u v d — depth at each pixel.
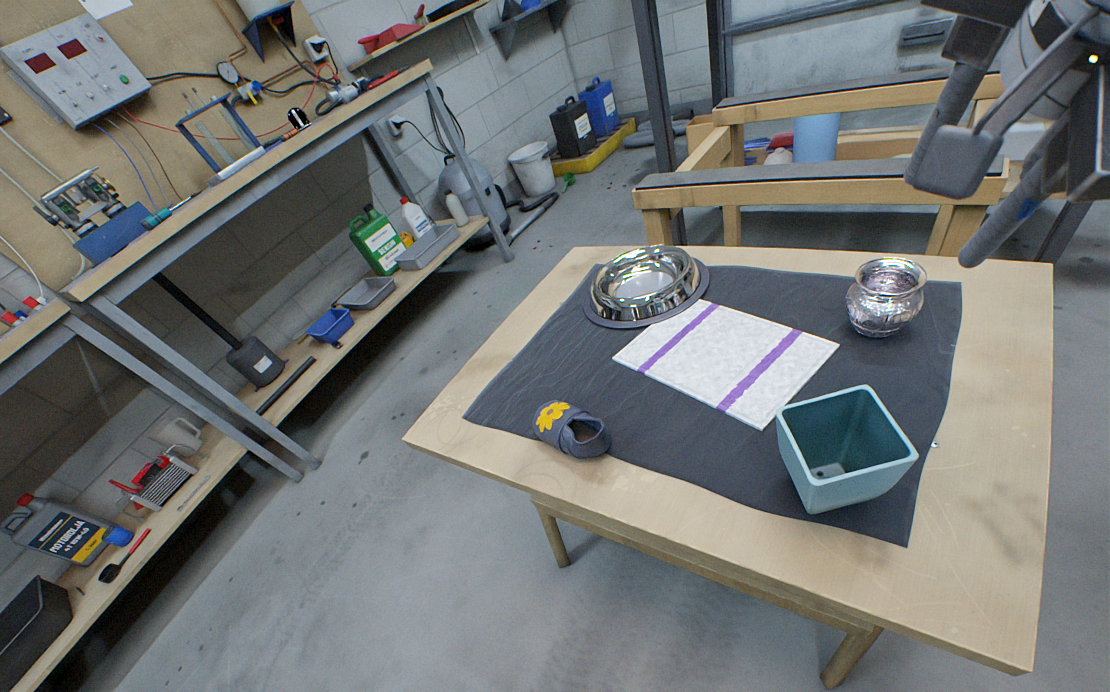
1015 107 0.142
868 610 0.329
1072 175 0.147
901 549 0.346
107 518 1.525
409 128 2.042
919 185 0.162
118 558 1.345
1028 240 1.229
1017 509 0.332
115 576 1.286
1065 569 0.742
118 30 1.143
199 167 1.427
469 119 2.296
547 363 0.631
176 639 1.397
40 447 1.311
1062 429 0.884
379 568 1.274
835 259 0.579
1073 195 0.147
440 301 2.198
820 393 0.457
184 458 1.604
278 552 1.474
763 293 0.579
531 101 2.599
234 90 1.429
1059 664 0.670
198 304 1.581
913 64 1.985
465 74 2.177
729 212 1.209
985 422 0.382
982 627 0.296
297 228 1.791
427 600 1.155
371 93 1.366
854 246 1.454
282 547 1.482
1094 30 0.125
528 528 1.186
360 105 1.353
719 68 1.416
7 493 1.269
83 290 0.960
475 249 2.475
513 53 2.367
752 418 0.461
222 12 1.309
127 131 1.241
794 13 2.030
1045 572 0.751
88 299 0.983
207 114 1.392
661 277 0.665
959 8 0.157
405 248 1.950
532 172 2.559
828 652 0.803
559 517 0.881
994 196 0.542
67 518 1.303
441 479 1.405
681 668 0.872
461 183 2.108
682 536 0.416
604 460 0.496
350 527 1.419
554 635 0.994
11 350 0.909
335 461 1.671
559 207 2.459
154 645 1.418
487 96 2.335
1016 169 1.016
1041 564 0.305
